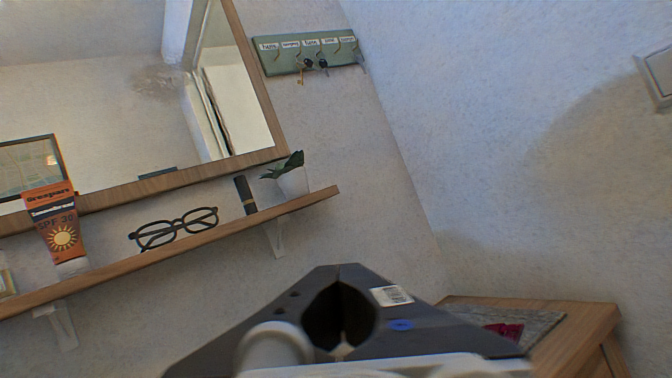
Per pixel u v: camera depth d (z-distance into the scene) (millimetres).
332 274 144
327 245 728
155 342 552
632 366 578
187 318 580
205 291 602
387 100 867
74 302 518
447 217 816
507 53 601
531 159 619
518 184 652
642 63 455
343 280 136
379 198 818
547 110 575
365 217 788
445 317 99
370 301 115
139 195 571
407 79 797
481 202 729
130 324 543
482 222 741
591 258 584
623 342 579
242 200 605
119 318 538
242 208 665
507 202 681
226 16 721
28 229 499
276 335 75
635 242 526
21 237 507
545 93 570
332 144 793
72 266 465
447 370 57
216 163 640
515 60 594
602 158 531
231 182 667
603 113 514
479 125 683
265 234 671
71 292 433
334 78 840
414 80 781
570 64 530
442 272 853
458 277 840
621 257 547
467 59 664
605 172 533
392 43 803
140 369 535
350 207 776
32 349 484
